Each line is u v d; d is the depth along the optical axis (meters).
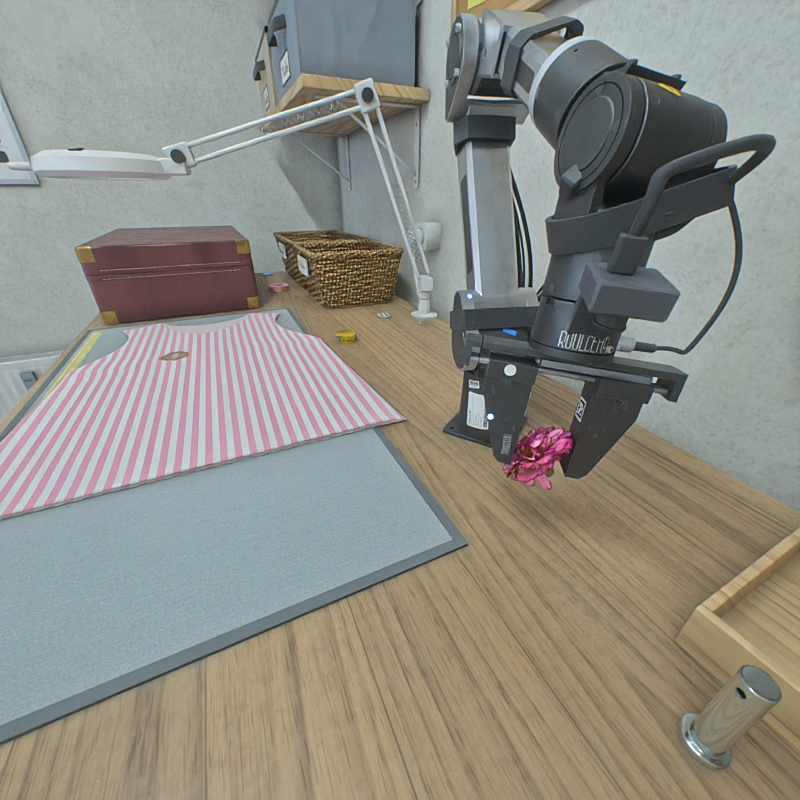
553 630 0.266
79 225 1.274
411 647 0.256
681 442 0.506
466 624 0.269
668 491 0.391
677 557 0.320
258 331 0.818
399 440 0.471
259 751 0.208
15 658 0.246
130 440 0.456
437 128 0.862
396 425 0.501
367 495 0.380
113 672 0.239
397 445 0.461
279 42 0.872
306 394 0.562
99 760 0.204
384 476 0.406
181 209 1.372
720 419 0.458
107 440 0.456
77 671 0.240
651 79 0.204
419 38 0.854
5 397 1.315
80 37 1.093
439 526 0.345
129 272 0.851
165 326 0.857
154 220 1.353
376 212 1.276
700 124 0.197
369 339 0.797
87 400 0.545
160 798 0.192
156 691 0.233
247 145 0.713
